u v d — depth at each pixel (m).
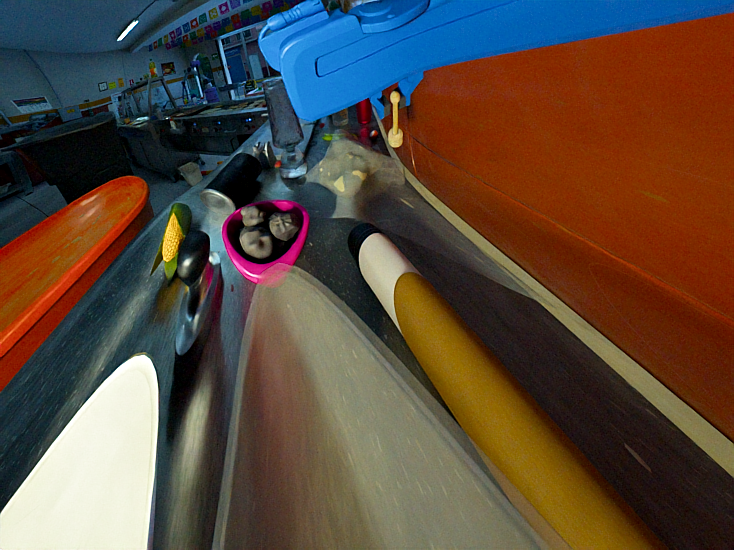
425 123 0.236
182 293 0.242
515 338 0.203
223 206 0.376
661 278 0.160
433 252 0.232
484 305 0.211
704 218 0.136
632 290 0.173
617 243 0.162
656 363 0.193
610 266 0.172
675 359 0.183
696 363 0.176
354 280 0.212
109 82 4.429
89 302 0.291
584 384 0.197
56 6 2.116
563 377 0.196
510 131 0.163
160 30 4.420
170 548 0.178
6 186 2.718
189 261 0.203
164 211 0.400
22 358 0.502
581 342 0.210
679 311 0.164
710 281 0.149
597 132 0.139
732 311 0.151
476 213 0.230
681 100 0.123
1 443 0.247
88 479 0.179
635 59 0.124
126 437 0.177
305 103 0.146
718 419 0.188
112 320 0.260
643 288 0.168
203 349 0.208
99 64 4.126
